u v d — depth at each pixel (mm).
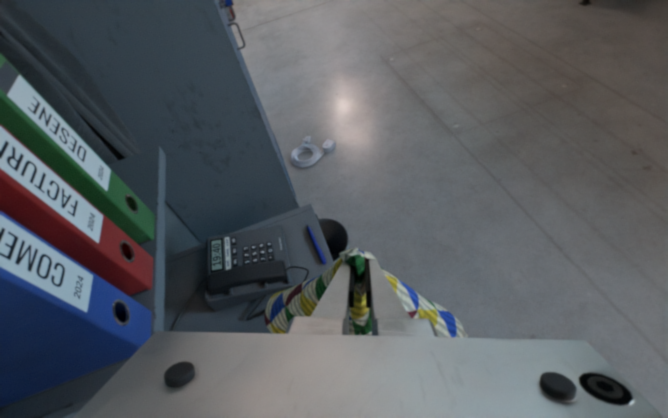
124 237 490
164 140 1231
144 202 635
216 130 1266
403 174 1973
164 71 1068
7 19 740
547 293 1425
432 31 2908
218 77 1132
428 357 77
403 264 1624
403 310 114
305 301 199
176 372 72
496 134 2036
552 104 2107
